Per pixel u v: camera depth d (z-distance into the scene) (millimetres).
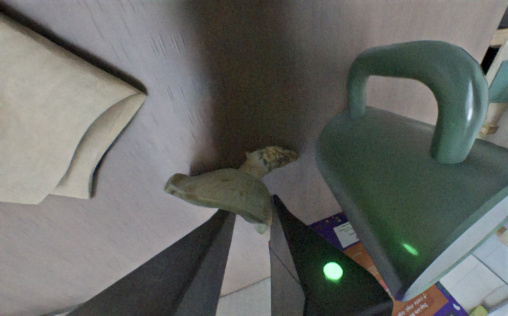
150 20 61
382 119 86
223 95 83
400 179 56
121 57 63
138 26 61
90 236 89
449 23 119
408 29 108
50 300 97
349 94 86
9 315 92
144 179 86
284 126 105
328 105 111
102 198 83
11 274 83
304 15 80
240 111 90
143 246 105
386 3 94
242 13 71
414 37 113
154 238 106
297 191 139
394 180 57
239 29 73
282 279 56
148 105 73
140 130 76
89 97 53
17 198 59
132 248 103
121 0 56
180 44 68
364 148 76
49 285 93
